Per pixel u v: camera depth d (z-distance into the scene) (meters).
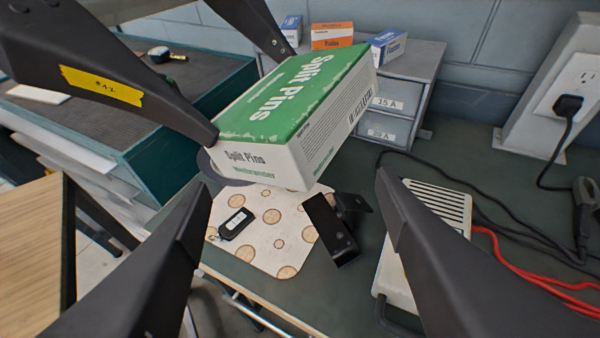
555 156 0.440
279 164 0.111
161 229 0.077
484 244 0.428
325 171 0.559
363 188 0.522
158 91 0.109
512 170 0.528
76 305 0.059
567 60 0.427
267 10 0.179
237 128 0.118
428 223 0.072
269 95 0.136
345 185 0.530
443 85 0.617
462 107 0.630
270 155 0.110
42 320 0.426
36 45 0.090
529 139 0.535
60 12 0.097
